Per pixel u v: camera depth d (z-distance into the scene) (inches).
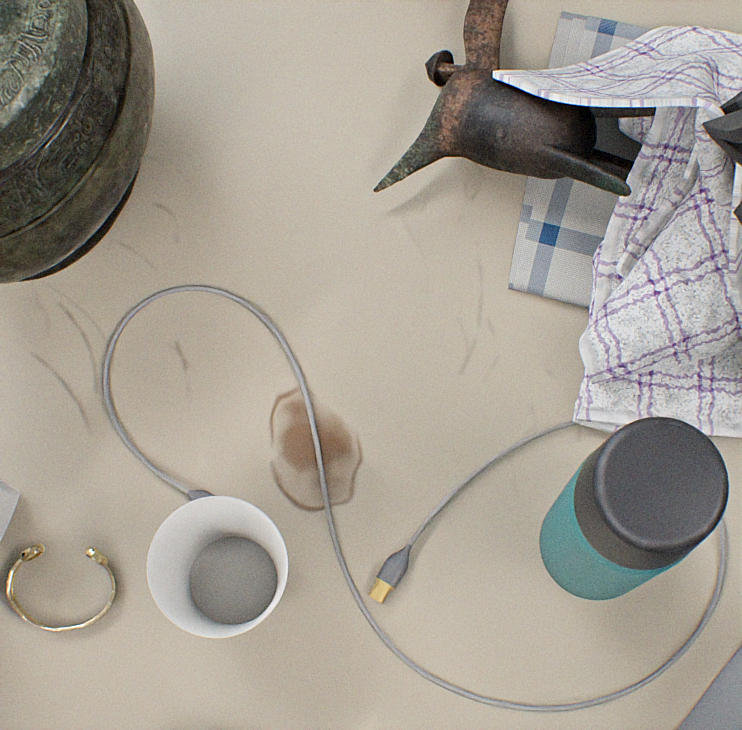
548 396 38.78
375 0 41.14
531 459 38.45
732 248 34.75
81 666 37.50
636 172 36.90
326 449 38.54
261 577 37.75
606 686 37.25
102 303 39.44
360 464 38.48
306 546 38.06
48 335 39.28
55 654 37.56
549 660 37.40
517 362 38.98
